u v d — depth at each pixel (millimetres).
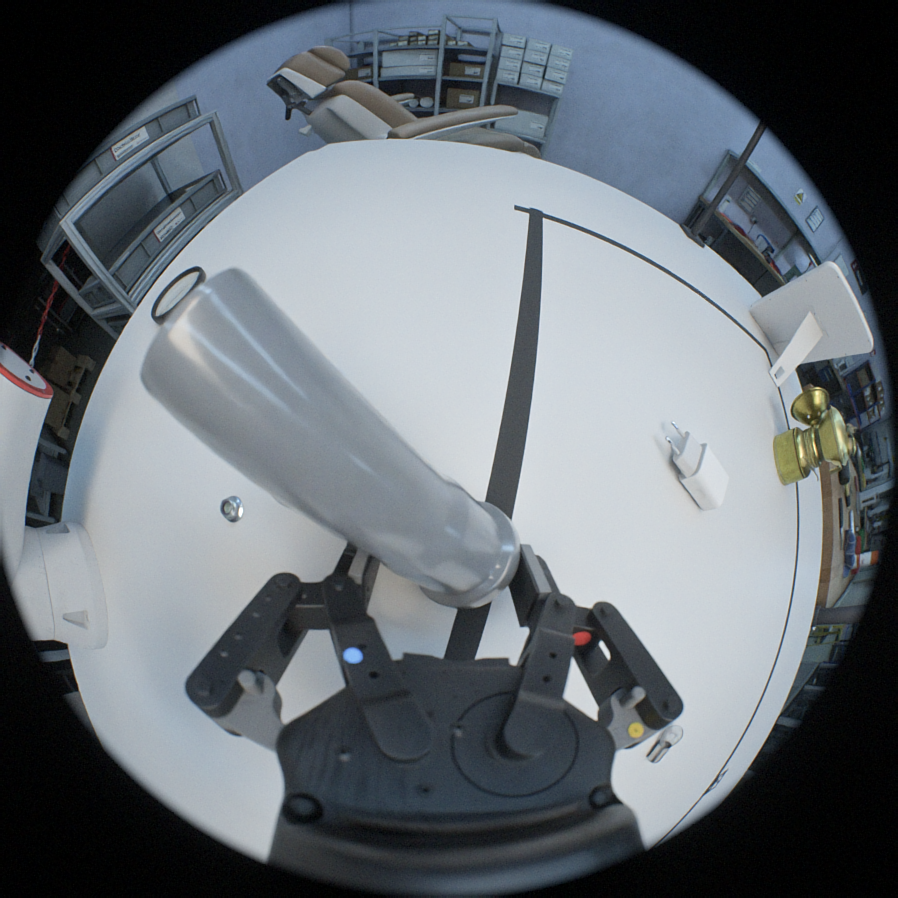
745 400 216
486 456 172
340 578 86
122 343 186
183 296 188
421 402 180
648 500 170
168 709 82
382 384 182
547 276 228
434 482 91
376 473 72
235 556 141
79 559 88
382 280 212
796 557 154
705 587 149
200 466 156
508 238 244
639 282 248
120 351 182
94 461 141
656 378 203
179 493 148
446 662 64
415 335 195
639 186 1477
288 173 315
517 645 138
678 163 988
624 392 195
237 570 139
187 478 152
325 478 63
